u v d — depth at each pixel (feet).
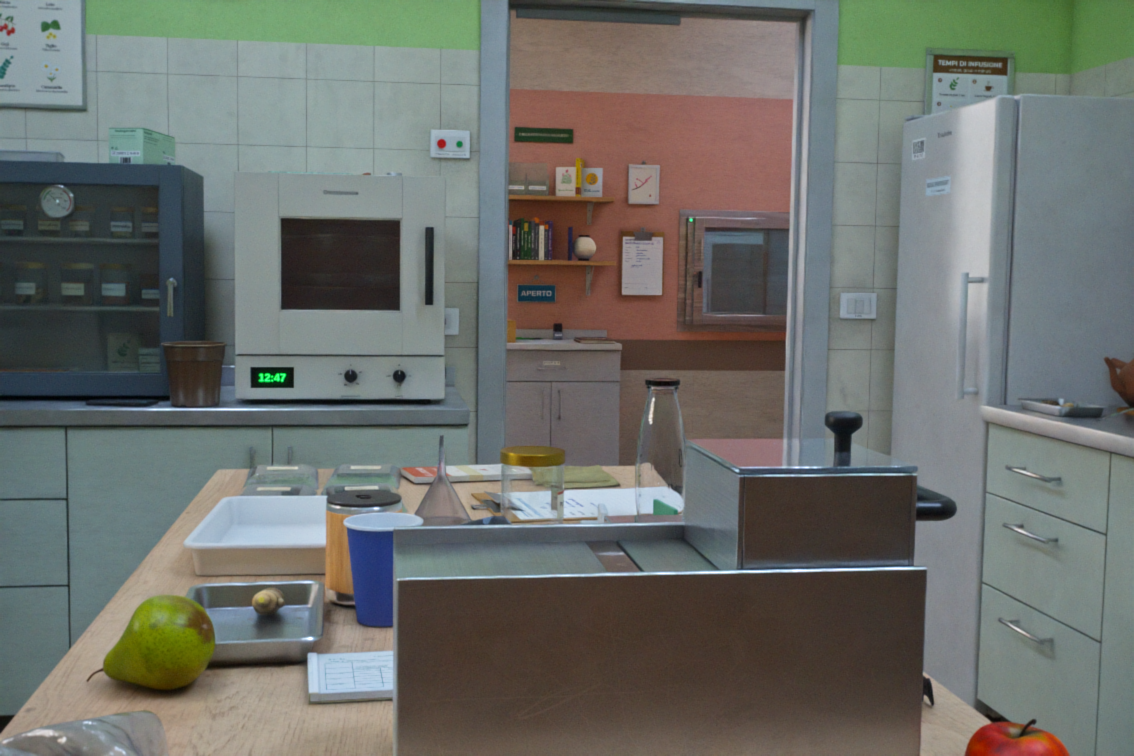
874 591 2.575
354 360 10.472
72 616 10.098
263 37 11.924
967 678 11.047
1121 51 12.232
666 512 5.220
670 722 2.535
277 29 11.937
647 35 20.512
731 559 2.596
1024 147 10.605
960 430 11.193
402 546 2.890
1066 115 10.635
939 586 11.604
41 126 11.701
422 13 12.120
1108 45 12.451
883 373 13.116
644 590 2.503
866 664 2.586
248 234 10.244
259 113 11.977
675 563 2.758
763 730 2.565
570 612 2.485
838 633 2.571
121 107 11.790
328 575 4.187
